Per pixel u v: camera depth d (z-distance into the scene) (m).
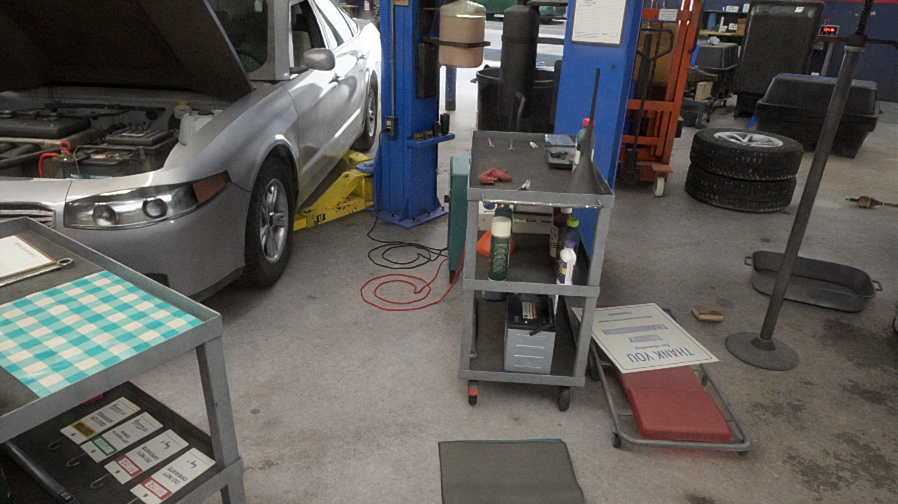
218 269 2.447
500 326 2.479
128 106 3.015
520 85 3.003
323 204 3.722
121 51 2.786
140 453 1.251
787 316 2.915
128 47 2.757
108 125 3.196
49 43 2.767
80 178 2.320
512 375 2.127
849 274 3.208
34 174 2.623
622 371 2.268
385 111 3.733
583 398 2.276
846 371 2.500
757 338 2.596
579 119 2.866
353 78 4.530
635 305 2.747
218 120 2.513
